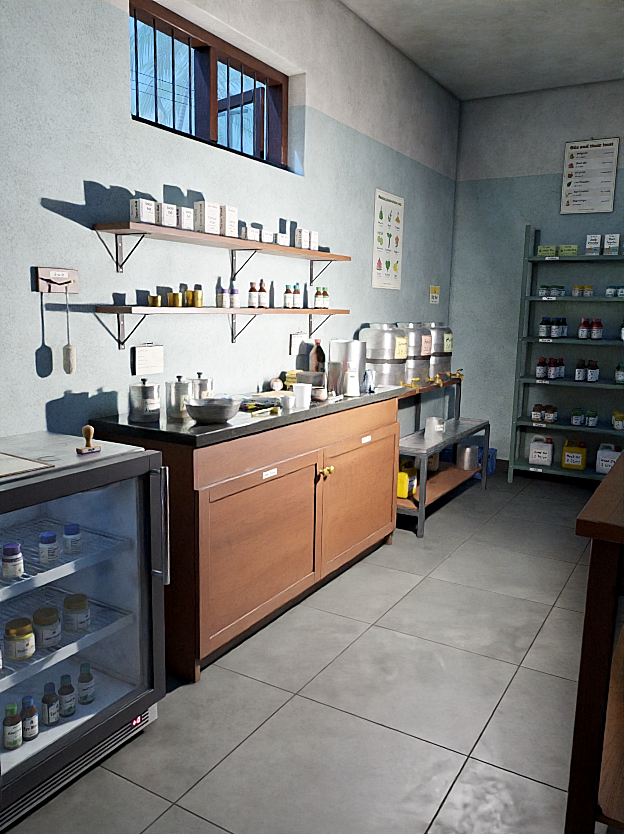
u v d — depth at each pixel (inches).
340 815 68.40
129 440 92.01
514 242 204.47
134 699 76.24
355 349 132.35
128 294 98.79
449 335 182.95
